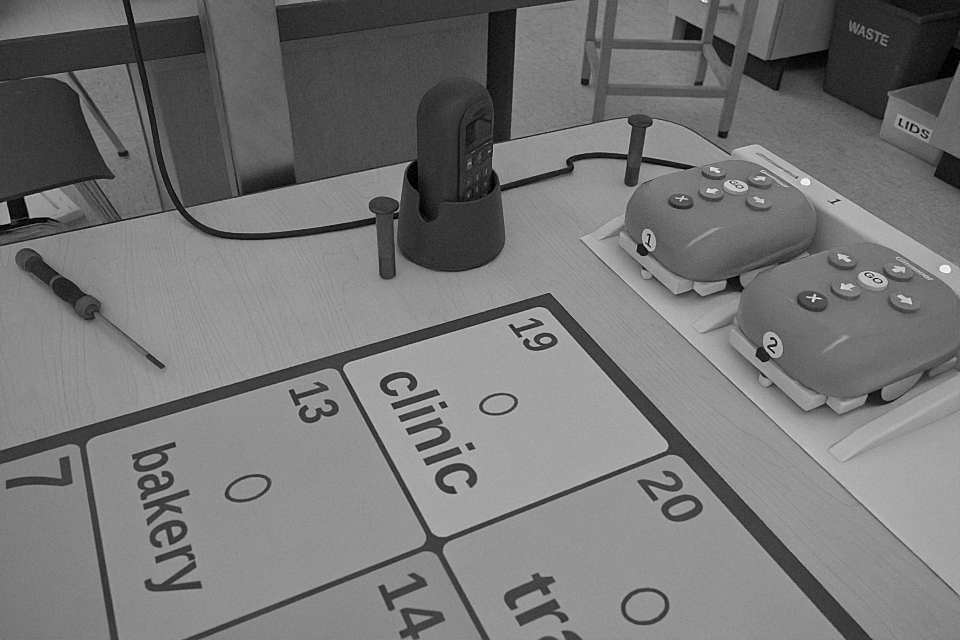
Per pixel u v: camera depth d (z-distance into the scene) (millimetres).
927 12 2231
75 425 477
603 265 618
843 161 2061
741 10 2336
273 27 638
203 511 428
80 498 433
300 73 955
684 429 486
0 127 1202
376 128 1040
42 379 507
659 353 540
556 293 589
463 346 536
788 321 481
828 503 445
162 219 654
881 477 456
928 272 512
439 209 578
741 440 480
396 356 527
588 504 437
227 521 423
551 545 416
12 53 626
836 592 402
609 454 465
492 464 457
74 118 1242
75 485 439
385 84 1011
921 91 2158
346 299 577
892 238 563
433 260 600
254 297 577
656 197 578
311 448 464
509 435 475
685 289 571
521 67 2495
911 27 2077
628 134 792
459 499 438
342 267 608
